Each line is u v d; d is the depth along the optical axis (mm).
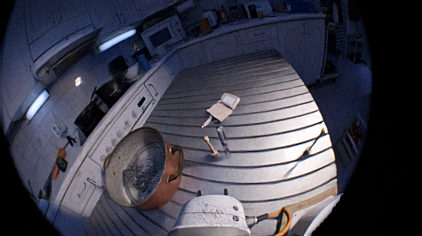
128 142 375
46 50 265
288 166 134
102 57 952
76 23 468
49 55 239
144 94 750
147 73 768
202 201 73
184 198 197
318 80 702
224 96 443
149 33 1200
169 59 1068
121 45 1184
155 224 136
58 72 427
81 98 706
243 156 232
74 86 652
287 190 91
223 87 515
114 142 467
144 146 413
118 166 306
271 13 792
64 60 408
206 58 1125
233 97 411
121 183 261
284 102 276
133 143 389
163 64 979
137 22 1109
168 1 1120
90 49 715
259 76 446
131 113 631
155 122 528
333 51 618
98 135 393
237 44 887
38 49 196
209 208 61
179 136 410
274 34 705
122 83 666
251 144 247
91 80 825
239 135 290
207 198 77
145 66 806
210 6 1266
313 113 168
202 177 235
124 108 593
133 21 1005
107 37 853
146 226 128
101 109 615
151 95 813
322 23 328
